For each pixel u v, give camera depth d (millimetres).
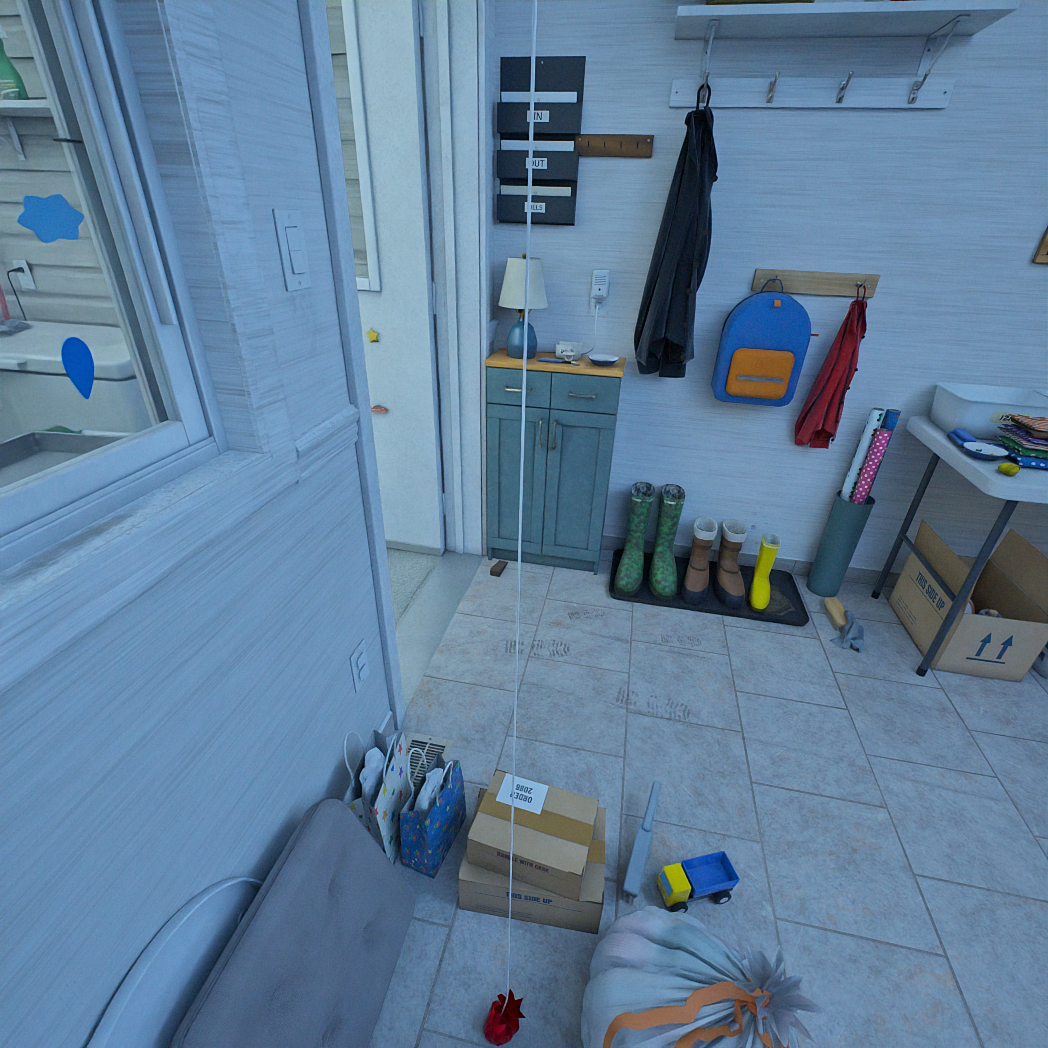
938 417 1849
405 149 1673
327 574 1109
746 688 1779
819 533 2266
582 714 1662
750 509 2275
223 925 896
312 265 926
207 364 792
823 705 1728
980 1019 1048
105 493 665
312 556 1044
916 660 1922
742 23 1464
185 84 628
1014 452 1583
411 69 1572
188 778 791
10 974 570
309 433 964
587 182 1833
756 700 1735
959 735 1640
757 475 2200
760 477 2202
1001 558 1996
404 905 1117
